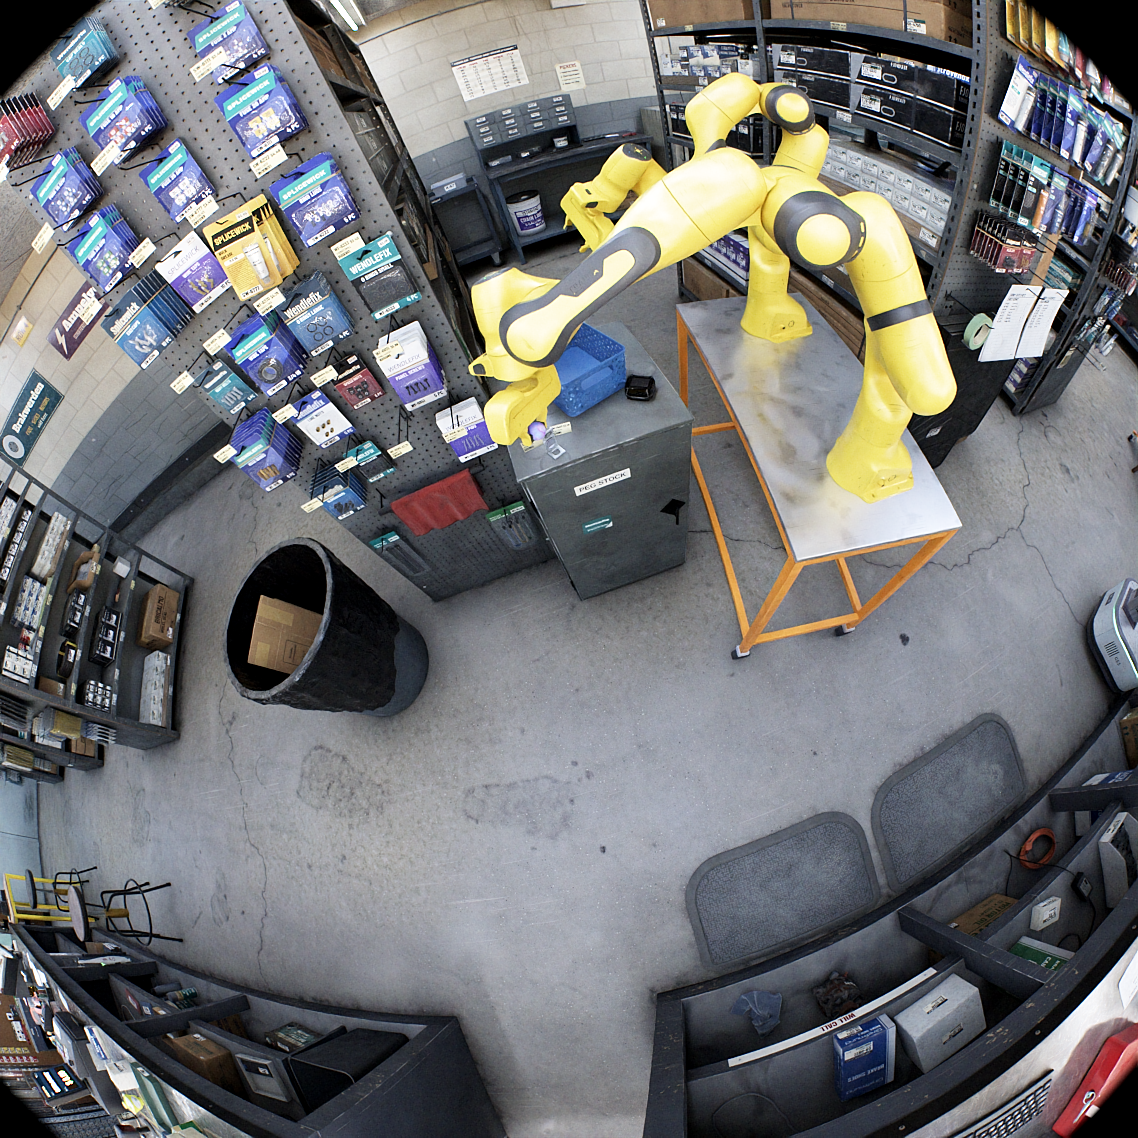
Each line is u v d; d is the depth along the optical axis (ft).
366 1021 3.510
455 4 3.641
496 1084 3.127
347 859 4.857
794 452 2.799
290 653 4.579
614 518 4.038
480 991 3.813
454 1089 2.722
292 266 1.776
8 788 6.191
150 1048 1.359
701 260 6.761
